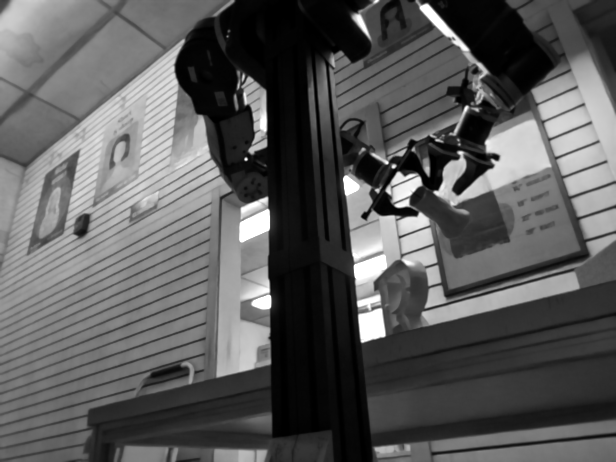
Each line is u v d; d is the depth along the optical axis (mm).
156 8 3481
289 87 562
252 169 872
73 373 3098
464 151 881
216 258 2574
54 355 3325
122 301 3024
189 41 695
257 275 5447
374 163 937
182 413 912
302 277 454
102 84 4082
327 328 424
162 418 940
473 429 1410
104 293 3189
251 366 6597
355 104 2335
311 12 565
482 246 1705
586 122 1631
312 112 532
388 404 1044
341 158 556
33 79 3995
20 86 4052
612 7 1770
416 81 2147
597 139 1591
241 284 5641
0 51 3723
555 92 1733
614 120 1564
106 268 3308
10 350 3776
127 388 2699
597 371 853
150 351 2682
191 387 906
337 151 554
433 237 1827
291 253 471
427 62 2145
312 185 487
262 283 5665
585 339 571
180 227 2901
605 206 1510
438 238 1821
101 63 3888
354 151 962
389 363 699
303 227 484
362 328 6193
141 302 2893
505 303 1598
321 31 622
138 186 3385
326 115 560
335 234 489
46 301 3673
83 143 4249
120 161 3683
